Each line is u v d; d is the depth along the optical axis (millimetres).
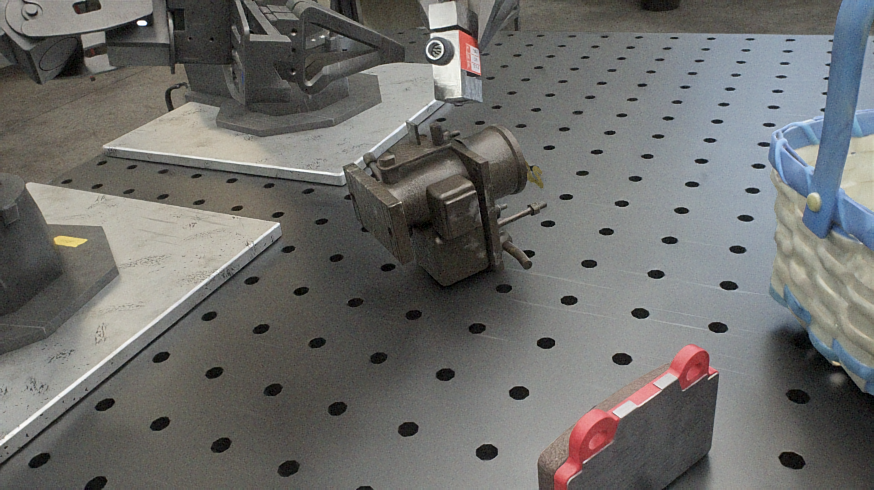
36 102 3801
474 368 462
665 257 547
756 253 538
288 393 461
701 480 368
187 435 438
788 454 379
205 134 857
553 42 1076
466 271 543
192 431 441
